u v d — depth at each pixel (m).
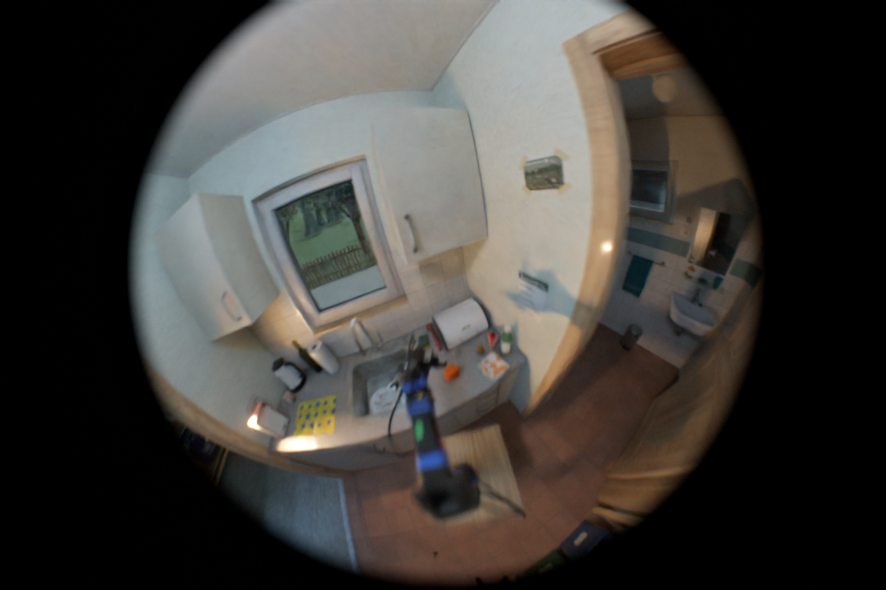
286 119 0.335
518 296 0.657
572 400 0.880
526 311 0.632
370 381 0.855
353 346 0.899
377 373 0.897
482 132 0.479
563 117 0.221
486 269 0.838
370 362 0.856
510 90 0.284
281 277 0.603
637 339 0.887
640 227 0.824
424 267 0.953
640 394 0.534
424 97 0.592
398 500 0.380
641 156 0.557
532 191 0.417
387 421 0.497
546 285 0.492
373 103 0.508
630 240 0.963
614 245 0.246
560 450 0.547
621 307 1.180
